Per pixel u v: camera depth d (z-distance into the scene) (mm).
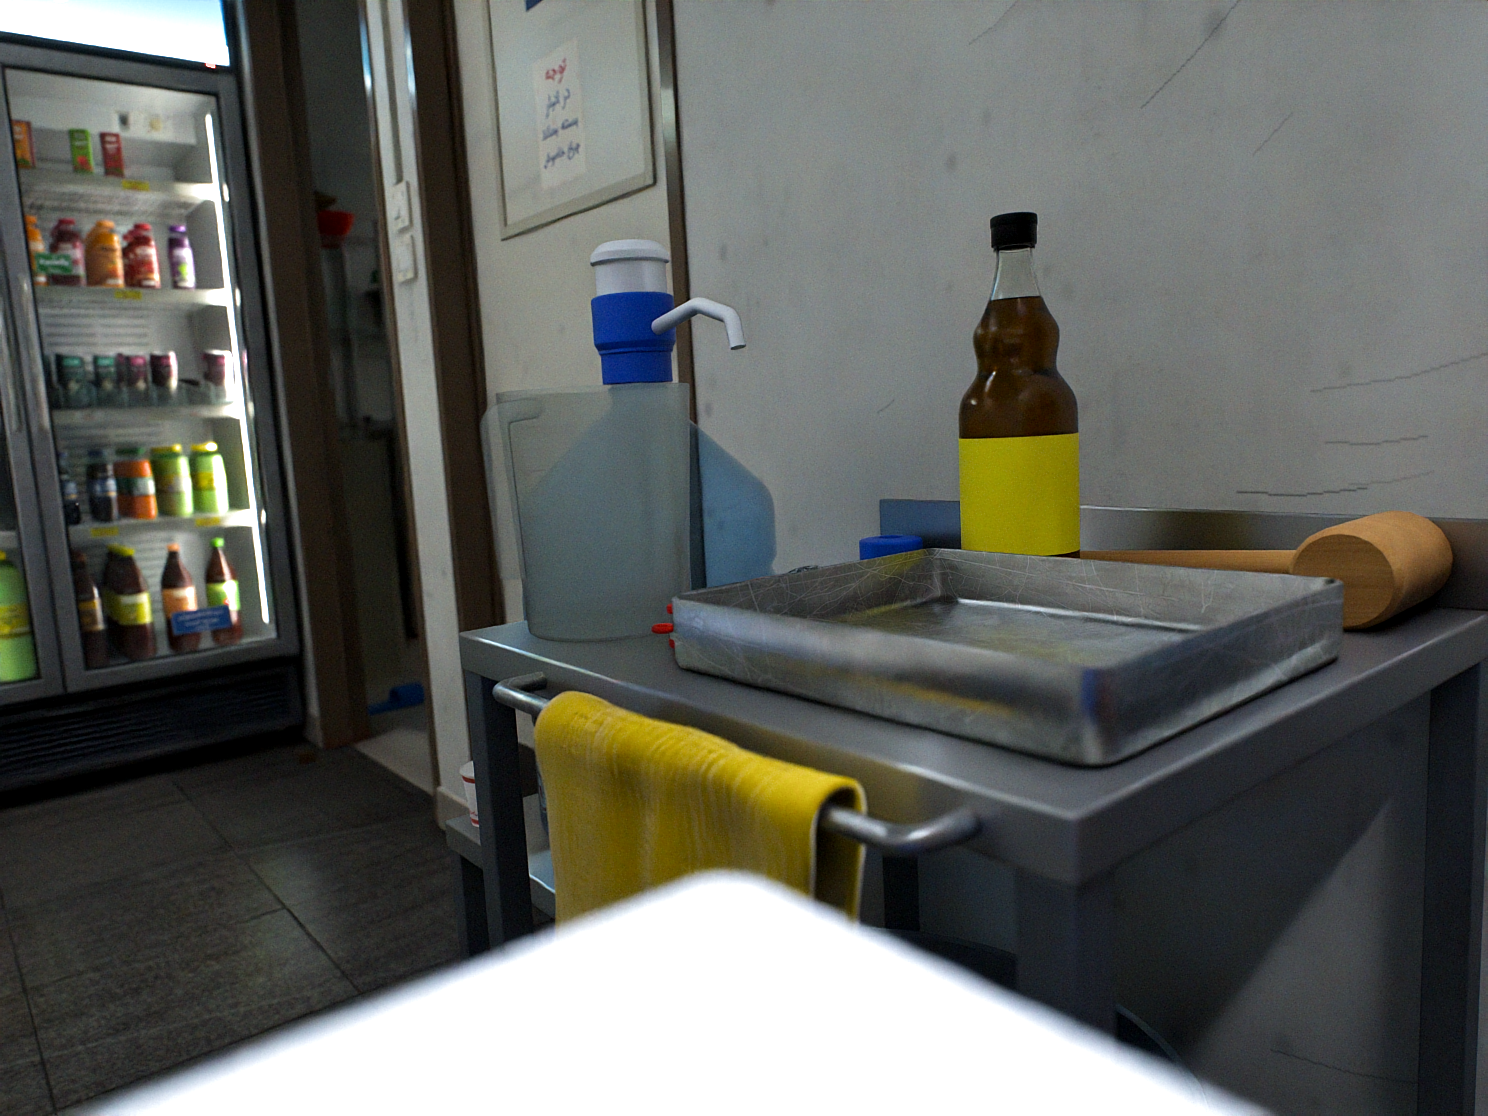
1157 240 869
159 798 2570
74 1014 1600
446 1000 160
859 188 1118
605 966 167
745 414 1313
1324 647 563
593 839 567
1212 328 842
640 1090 136
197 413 2787
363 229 4629
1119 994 989
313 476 2828
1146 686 443
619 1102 134
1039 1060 137
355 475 3573
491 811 806
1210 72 819
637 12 1505
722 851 491
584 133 1662
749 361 1295
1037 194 952
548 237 1789
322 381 2826
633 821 547
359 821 2340
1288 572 710
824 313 1183
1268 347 810
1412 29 711
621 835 553
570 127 1691
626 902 558
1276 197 792
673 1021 151
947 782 433
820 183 1162
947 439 1067
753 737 532
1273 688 528
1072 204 925
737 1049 144
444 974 1659
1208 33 816
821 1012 151
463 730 2139
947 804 434
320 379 2823
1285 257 793
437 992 162
